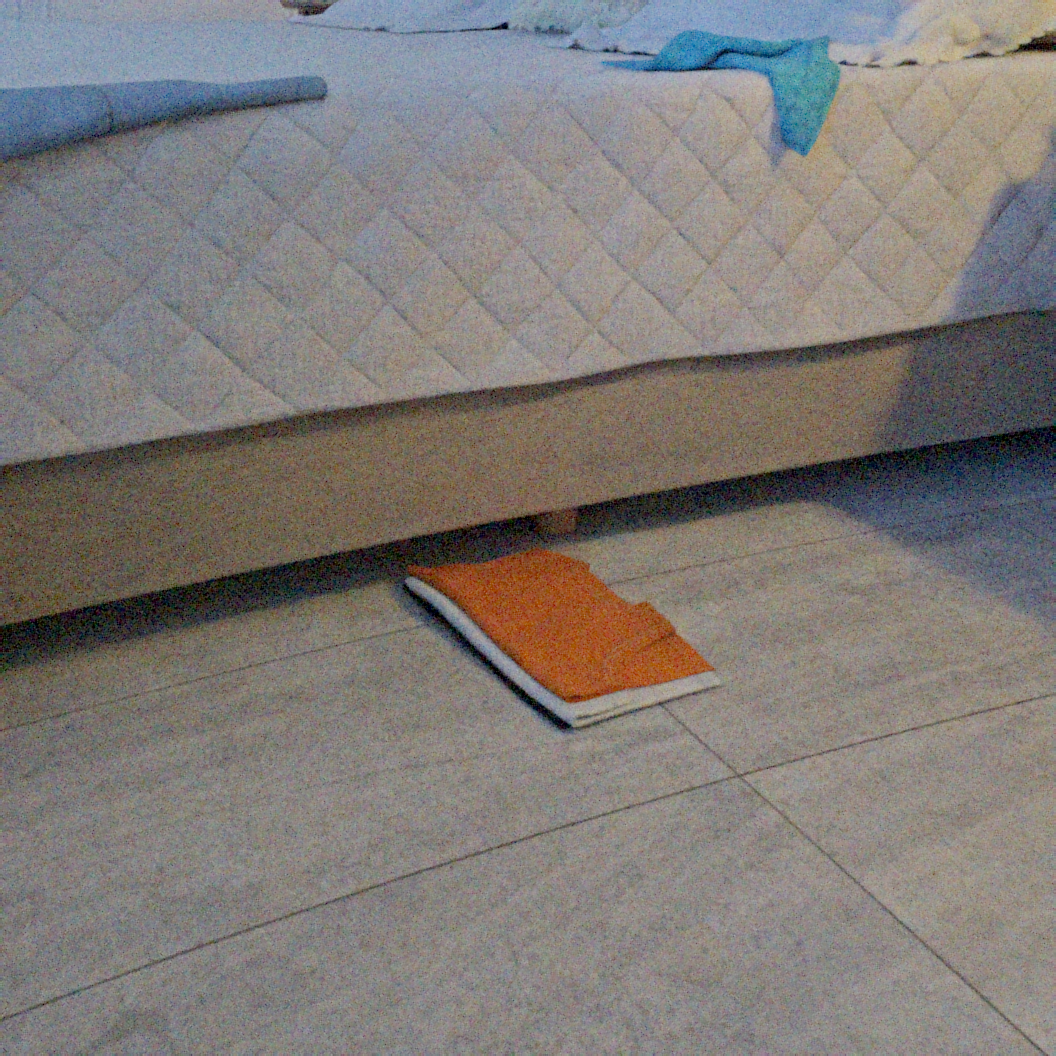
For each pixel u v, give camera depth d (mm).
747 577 1371
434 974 850
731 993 842
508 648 1185
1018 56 1528
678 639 1220
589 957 865
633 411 1375
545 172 1260
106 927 892
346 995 835
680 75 1334
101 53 1826
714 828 987
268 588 1339
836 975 860
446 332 1243
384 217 1191
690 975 854
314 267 1172
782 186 1380
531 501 1341
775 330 1405
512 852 956
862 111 1406
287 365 1174
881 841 981
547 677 1142
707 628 1266
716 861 953
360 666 1193
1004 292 1532
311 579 1357
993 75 1473
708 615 1291
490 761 1057
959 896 932
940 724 1126
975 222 1496
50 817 999
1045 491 1614
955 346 1546
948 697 1166
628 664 1173
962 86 1451
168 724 1109
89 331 1104
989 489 1615
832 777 1050
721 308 1372
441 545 1434
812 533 1478
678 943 879
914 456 1715
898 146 1435
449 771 1045
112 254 1096
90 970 858
